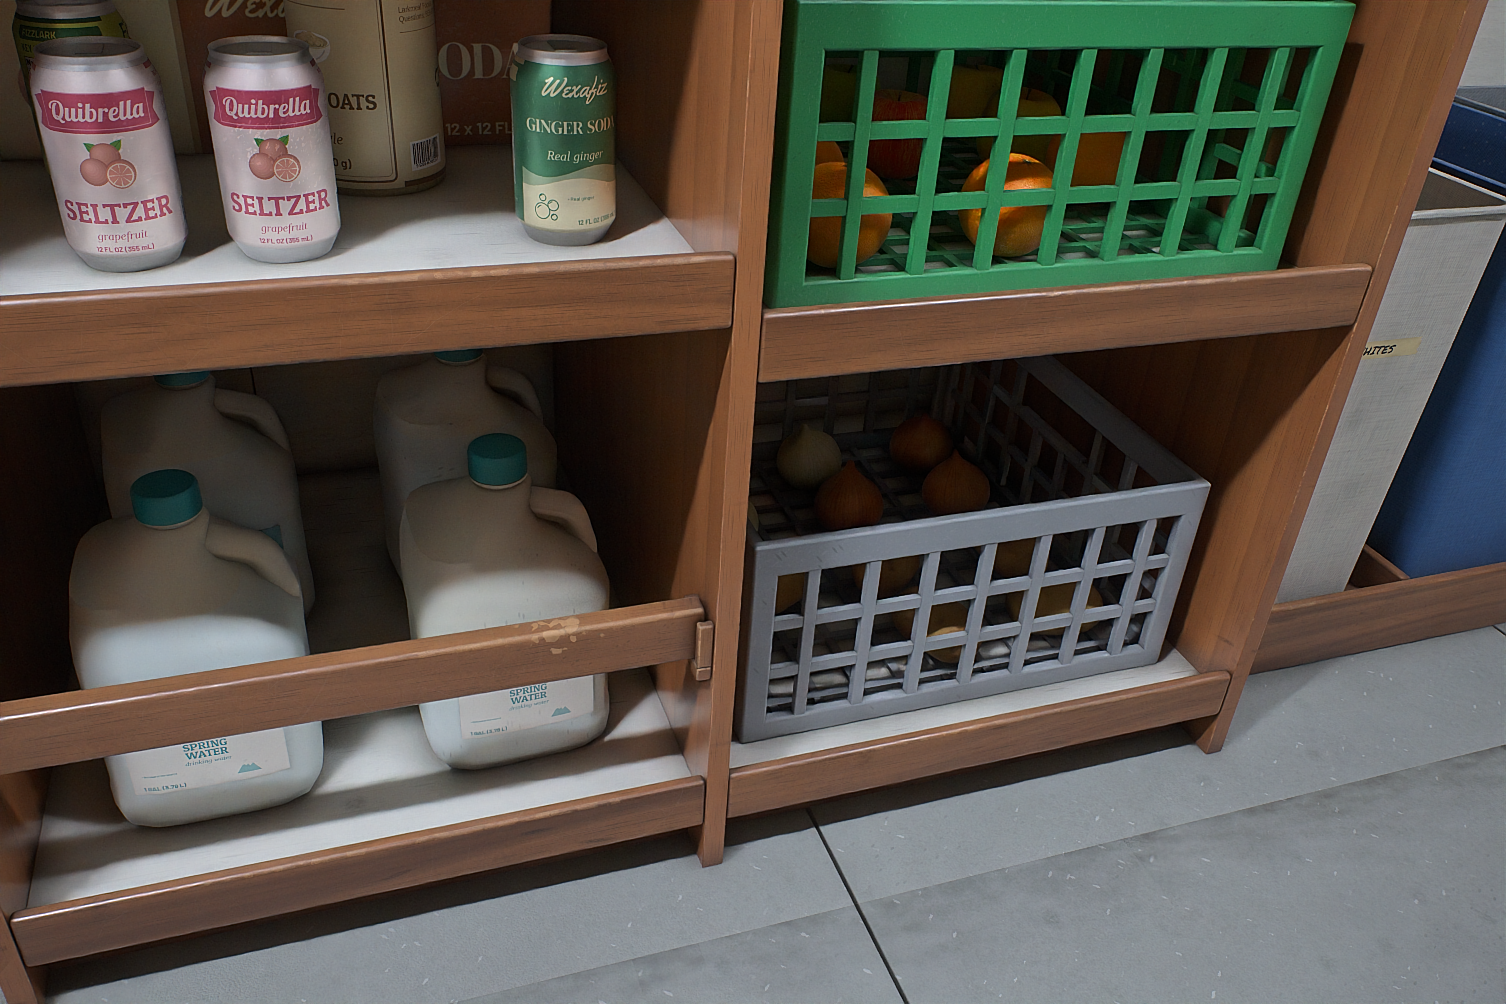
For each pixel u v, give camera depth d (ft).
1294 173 2.980
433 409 3.517
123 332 2.075
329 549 4.051
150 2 2.789
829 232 2.801
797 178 2.553
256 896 2.829
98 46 2.234
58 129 2.185
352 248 2.531
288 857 2.838
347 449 4.452
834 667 3.685
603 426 3.804
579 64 2.421
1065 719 3.483
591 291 2.319
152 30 2.818
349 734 3.322
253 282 2.118
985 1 2.490
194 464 3.310
